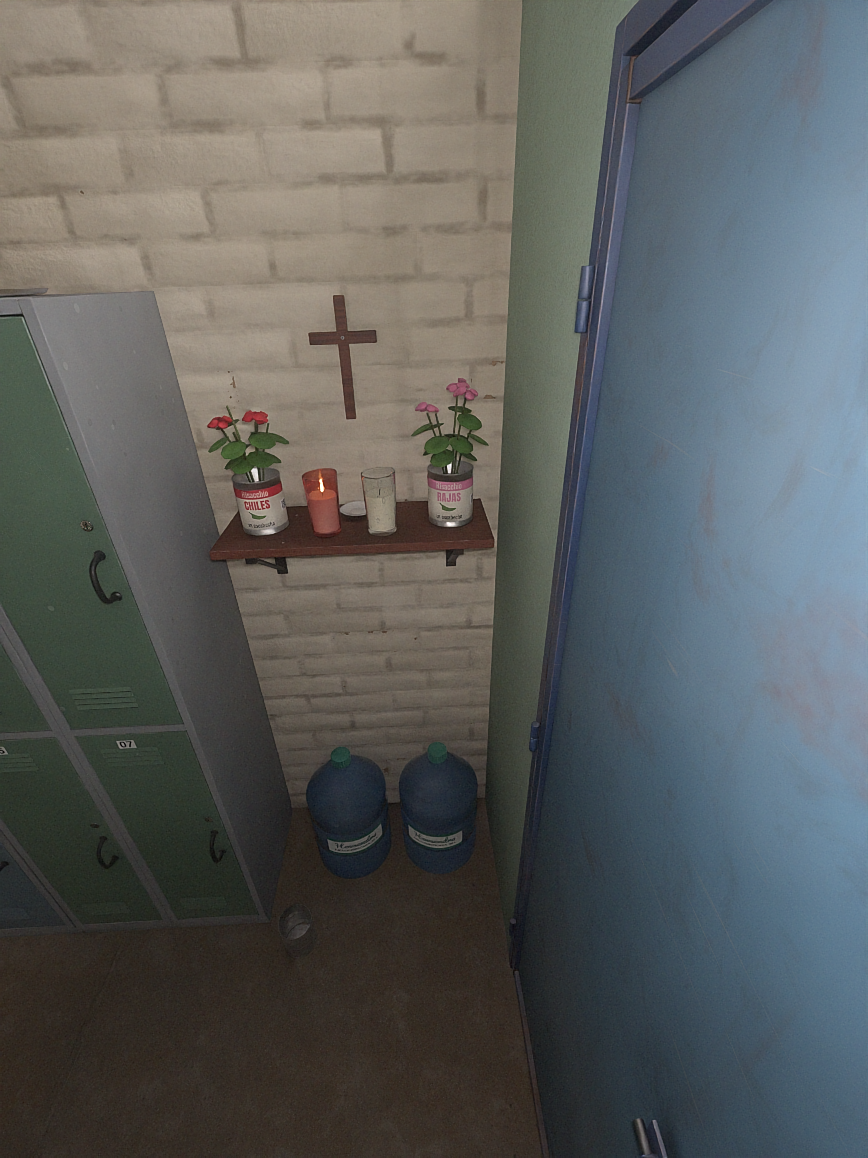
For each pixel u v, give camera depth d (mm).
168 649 1074
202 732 1220
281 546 1143
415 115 958
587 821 764
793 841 333
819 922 314
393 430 1257
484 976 1516
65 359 792
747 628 370
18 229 1022
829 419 289
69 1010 1475
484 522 1221
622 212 541
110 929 1645
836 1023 304
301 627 1557
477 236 1059
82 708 1129
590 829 751
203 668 1241
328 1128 1255
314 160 983
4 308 729
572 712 816
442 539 1149
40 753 1201
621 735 617
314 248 1057
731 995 411
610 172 542
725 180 372
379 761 1894
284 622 1550
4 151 959
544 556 904
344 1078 1332
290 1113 1279
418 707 1758
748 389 357
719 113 375
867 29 255
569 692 827
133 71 914
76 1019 1457
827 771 302
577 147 644
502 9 887
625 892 627
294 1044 1395
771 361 333
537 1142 1224
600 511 653
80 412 822
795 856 332
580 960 834
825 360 290
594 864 740
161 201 1008
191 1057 1378
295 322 1131
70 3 867
